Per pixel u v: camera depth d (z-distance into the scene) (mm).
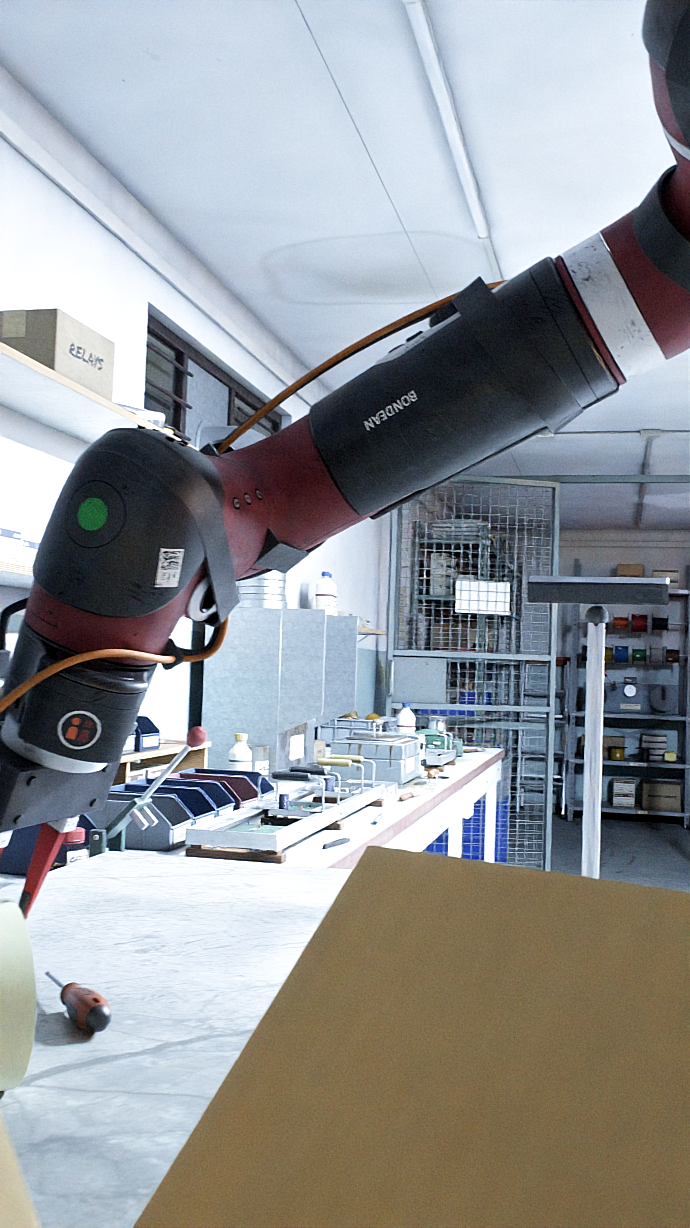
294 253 3315
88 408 2341
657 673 9259
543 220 3010
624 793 8991
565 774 9121
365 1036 196
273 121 2510
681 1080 162
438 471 735
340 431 737
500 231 3095
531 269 700
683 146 572
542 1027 180
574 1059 173
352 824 2514
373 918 215
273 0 2051
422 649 7494
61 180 2535
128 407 2698
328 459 742
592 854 1422
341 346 4268
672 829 8670
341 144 2610
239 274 3511
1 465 2348
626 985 178
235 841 1993
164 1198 192
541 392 690
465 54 2209
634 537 9354
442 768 3844
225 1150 193
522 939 194
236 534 707
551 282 681
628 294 664
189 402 3503
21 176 2399
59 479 2592
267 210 3006
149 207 3013
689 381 4603
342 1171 179
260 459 769
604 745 9115
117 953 1062
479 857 6368
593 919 190
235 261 3398
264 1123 193
